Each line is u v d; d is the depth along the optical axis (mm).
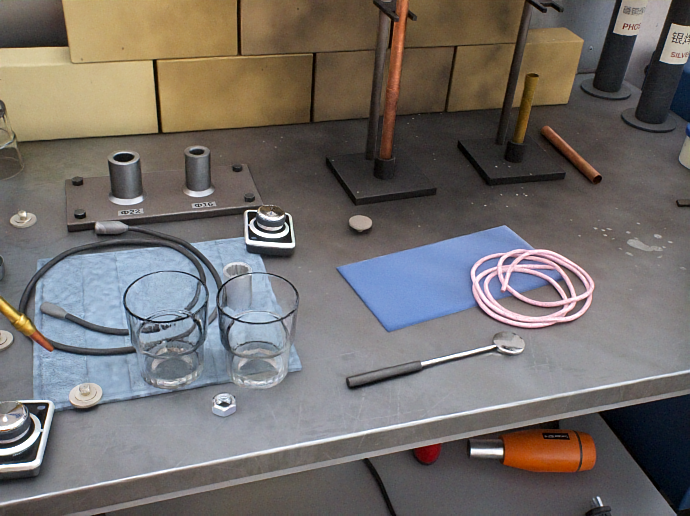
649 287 917
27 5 1117
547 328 842
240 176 1041
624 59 1349
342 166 1083
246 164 1093
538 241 982
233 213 981
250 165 1092
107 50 1058
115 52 1063
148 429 689
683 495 1490
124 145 1114
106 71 1075
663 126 1279
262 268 887
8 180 1014
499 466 1488
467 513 1395
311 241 947
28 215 943
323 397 734
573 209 1053
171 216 956
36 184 1011
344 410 723
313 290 868
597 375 786
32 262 875
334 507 1386
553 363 796
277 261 908
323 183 1065
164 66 1093
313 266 905
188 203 976
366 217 975
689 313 881
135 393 717
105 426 688
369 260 920
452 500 1416
